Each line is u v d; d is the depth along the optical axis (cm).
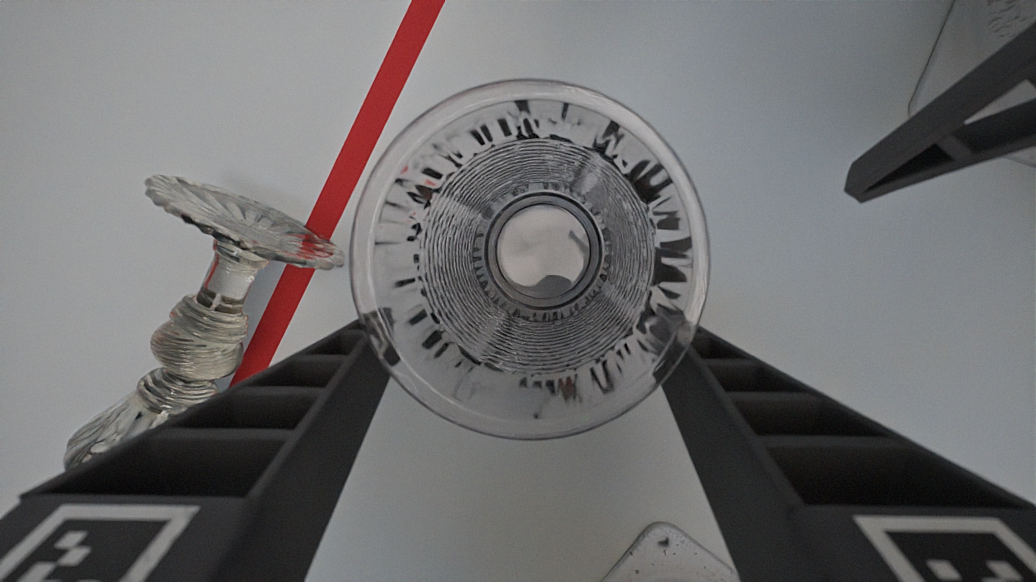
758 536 7.8
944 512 6.8
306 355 11.1
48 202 24.0
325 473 9.3
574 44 21.5
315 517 8.9
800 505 6.9
